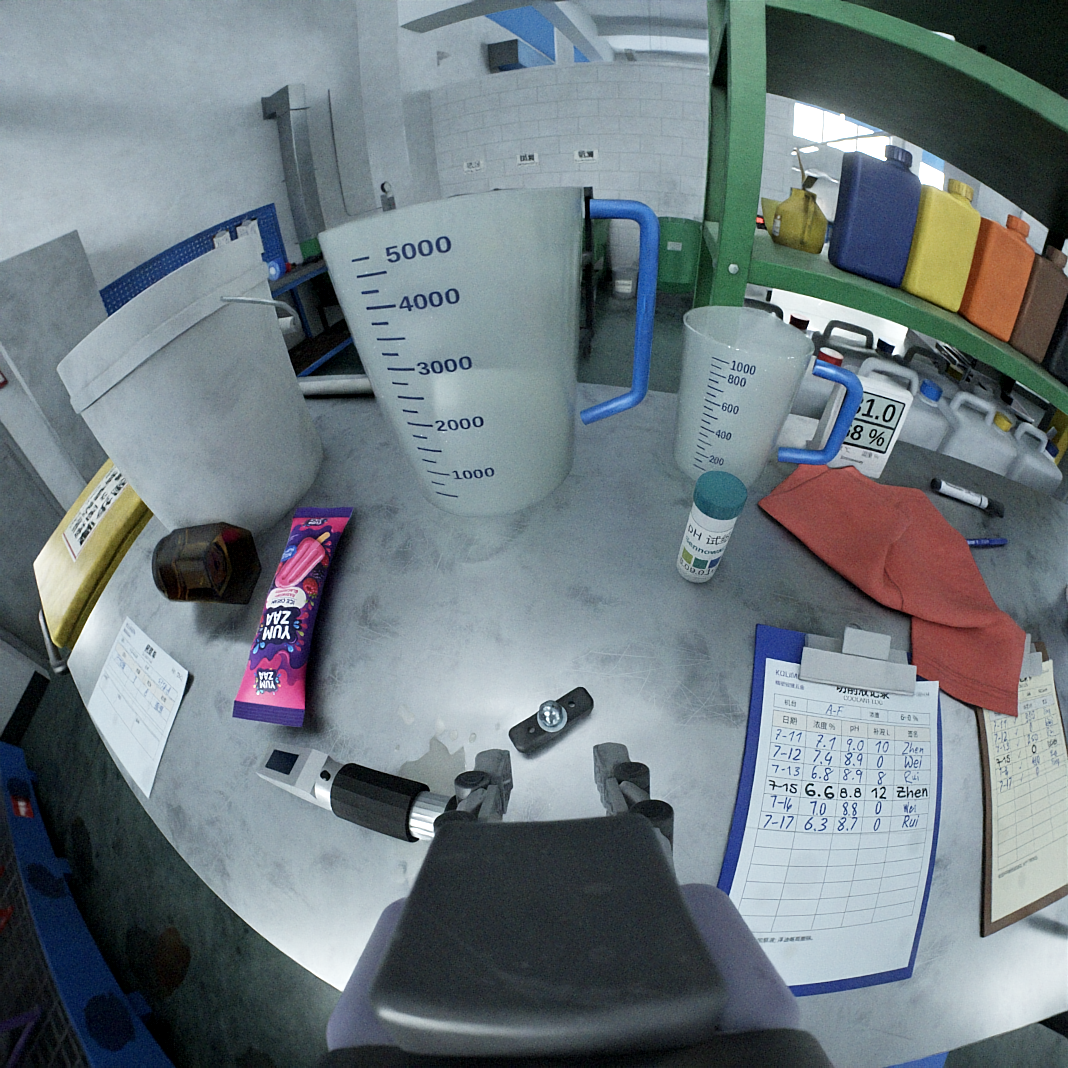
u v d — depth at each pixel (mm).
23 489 649
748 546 300
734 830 164
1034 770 119
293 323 343
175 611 257
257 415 275
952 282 308
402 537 316
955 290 314
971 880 91
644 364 292
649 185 2934
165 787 146
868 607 254
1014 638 189
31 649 650
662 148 2615
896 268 332
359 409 468
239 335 230
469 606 271
